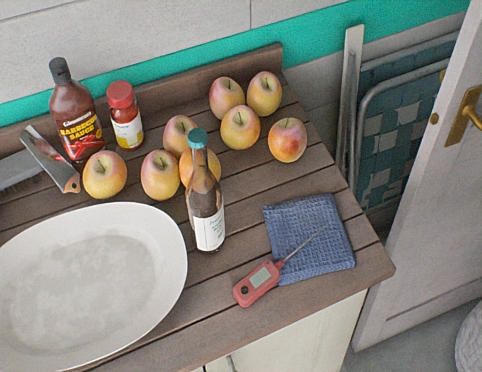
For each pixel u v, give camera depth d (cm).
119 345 70.1
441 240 126.2
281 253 81.0
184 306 76.5
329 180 90.7
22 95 89.2
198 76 99.9
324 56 115.0
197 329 74.3
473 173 107.4
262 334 74.7
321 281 78.8
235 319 75.1
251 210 87.0
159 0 88.0
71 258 81.0
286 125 90.4
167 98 100.4
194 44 97.4
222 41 99.7
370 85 124.2
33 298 76.9
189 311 76.0
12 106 89.8
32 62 85.8
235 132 90.7
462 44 77.6
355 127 123.3
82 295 77.2
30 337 73.2
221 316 75.4
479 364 139.4
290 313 75.6
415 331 166.2
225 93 94.8
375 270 79.8
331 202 86.4
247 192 89.3
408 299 147.5
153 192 84.5
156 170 83.7
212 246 79.5
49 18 81.9
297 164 93.1
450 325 167.3
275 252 81.1
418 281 140.3
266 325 74.5
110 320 74.7
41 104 92.0
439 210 113.6
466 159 100.2
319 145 95.8
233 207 87.4
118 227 83.7
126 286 78.0
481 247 141.1
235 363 87.3
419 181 99.1
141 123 93.9
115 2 84.8
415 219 110.1
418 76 121.5
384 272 79.6
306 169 92.3
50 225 82.3
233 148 93.1
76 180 89.8
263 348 88.1
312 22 106.3
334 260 80.0
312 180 90.8
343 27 111.1
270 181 90.7
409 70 127.1
